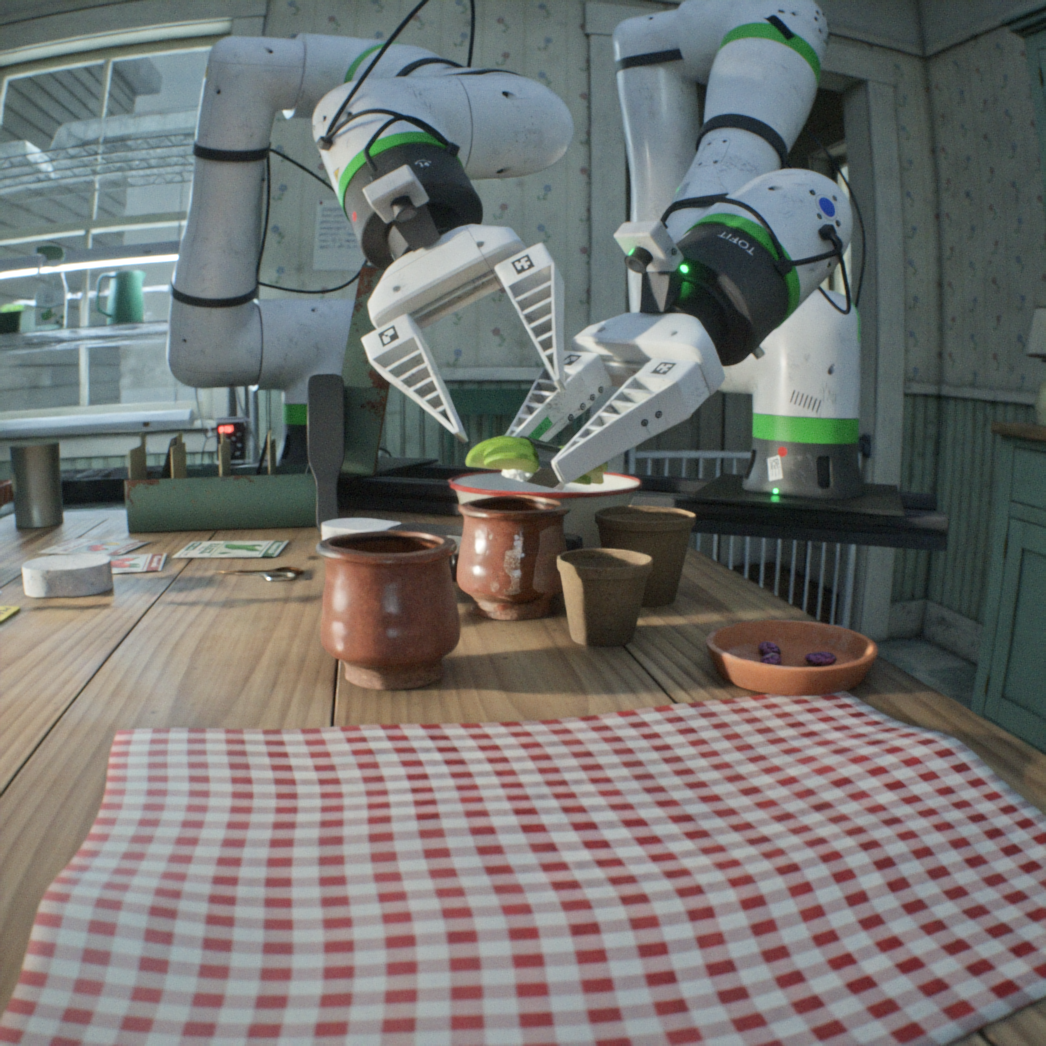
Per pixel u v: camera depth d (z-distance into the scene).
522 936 0.279
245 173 1.032
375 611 0.505
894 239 2.769
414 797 0.382
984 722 0.453
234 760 0.410
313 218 2.455
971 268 2.659
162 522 1.013
